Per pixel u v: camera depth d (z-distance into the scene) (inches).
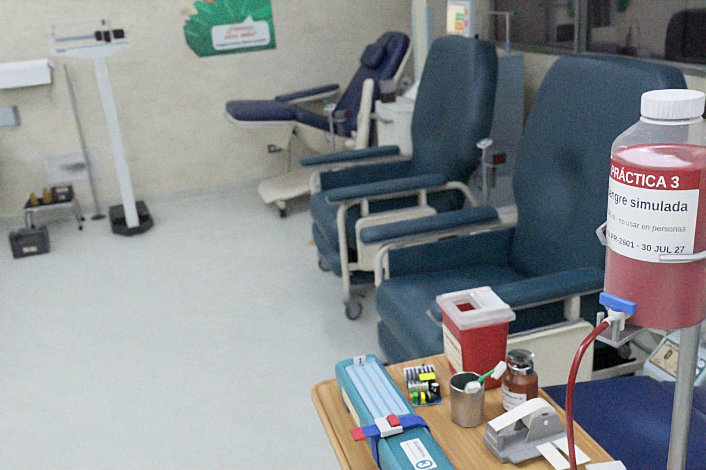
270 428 106.47
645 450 47.09
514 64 162.08
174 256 179.60
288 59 221.92
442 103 139.15
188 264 173.52
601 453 42.71
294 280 158.86
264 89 222.85
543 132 102.60
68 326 145.75
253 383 118.96
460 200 137.36
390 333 103.59
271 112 192.51
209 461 100.18
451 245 109.18
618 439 48.48
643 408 52.52
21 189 211.96
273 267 167.20
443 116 139.26
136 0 204.04
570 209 95.73
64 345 137.79
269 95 223.91
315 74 225.91
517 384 45.97
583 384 56.17
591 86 92.99
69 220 216.75
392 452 40.05
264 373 121.74
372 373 48.03
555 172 100.32
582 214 92.56
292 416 108.96
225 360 127.11
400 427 41.35
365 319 137.91
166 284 162.66
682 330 27.55
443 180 130.08
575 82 96.39
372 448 42.48
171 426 109.05
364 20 224.72
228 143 225.19
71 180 214.76
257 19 215.27
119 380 123.46
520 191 107.96
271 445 102.51
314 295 150.39
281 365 123.84
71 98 203.06
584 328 84.98
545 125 102.25
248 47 217.22
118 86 210.26
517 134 168.24
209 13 210.79
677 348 82.13
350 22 223.66
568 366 86.21
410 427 41.89
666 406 53.02
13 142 207.07
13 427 112.30
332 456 99.02
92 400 117.99
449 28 169.24
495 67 127.79
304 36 221.00
